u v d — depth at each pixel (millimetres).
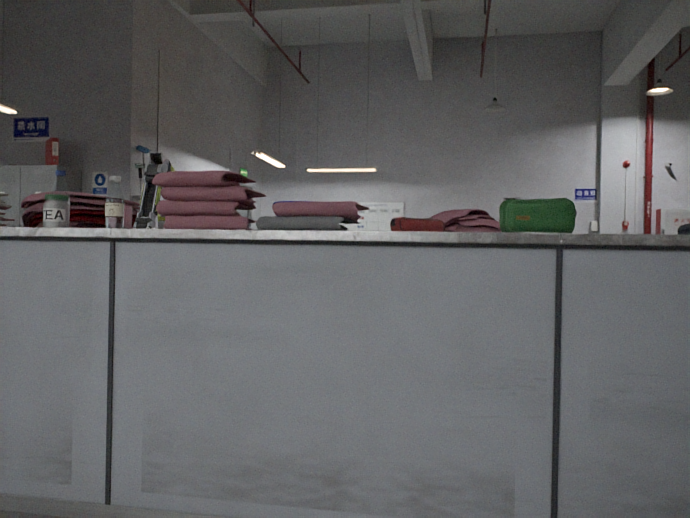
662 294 1553
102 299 1845
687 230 1699
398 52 10942
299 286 1730
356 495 1699
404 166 10919
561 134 10421
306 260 1727
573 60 10386
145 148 7051
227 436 1770
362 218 11040
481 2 7547
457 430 1648
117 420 1835
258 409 1752
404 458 1674
